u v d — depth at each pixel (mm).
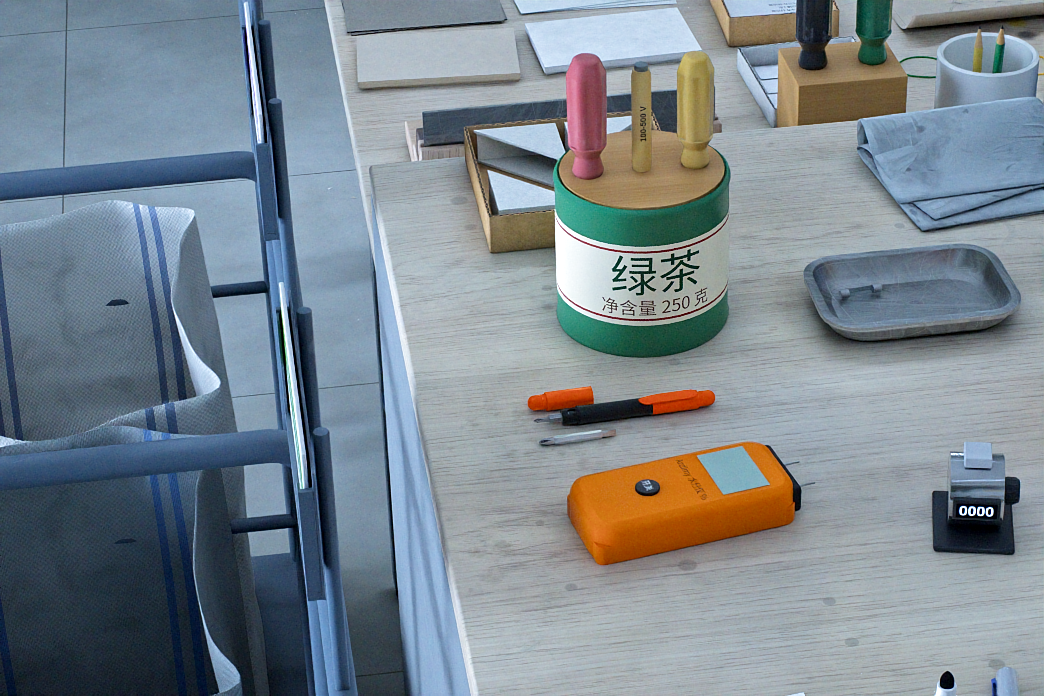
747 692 1423
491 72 2349
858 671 1435
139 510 2399
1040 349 1714
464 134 1946
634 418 1659
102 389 2809
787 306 1771
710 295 1718
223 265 3655
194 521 2390
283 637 2873
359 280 3607
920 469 1600
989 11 2400
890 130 1928
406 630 2103
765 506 1541
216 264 3658
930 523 1552
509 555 1538
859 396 1673
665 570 1520
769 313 1764
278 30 4322
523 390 1691
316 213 3776
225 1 4429
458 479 1607
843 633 1465
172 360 2809
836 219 1873
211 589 2299
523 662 1451
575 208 1685
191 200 3822
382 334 2012
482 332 1754
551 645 1464
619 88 2336
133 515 2402
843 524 1554
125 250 2760
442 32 2425
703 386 1689
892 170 1909
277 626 2891
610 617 1484
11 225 2691
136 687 2479
